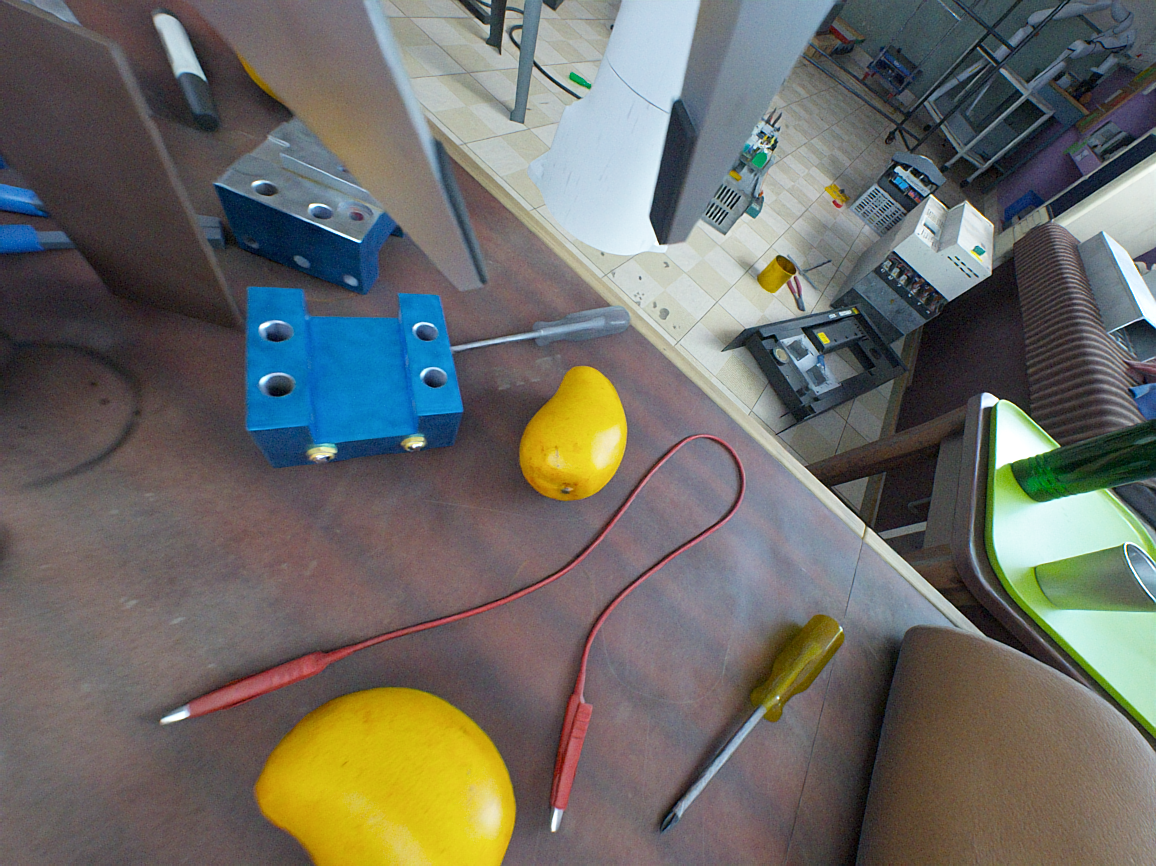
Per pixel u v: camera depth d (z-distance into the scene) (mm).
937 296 1577
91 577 196
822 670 330
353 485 258
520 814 218
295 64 53
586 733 247
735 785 266
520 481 302
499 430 314
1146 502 700
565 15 2057
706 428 402
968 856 237
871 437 1430
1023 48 4136
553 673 254
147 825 170
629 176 402
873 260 1730
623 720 258
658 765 254
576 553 294
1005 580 467
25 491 200
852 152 2990
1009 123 4461
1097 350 965
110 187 192
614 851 227
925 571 527
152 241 216
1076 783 257
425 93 1321
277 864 179
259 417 198
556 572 283
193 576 210
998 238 2025
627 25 329
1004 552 502
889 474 1251
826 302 1758
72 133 172
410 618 238
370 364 256
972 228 1646
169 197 193
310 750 166
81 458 214
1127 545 458
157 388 240
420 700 192
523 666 250
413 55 1390
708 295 1432
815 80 3569
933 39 4428
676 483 357
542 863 213
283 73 54
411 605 241
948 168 4112
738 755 275
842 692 328
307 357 224
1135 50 3796
